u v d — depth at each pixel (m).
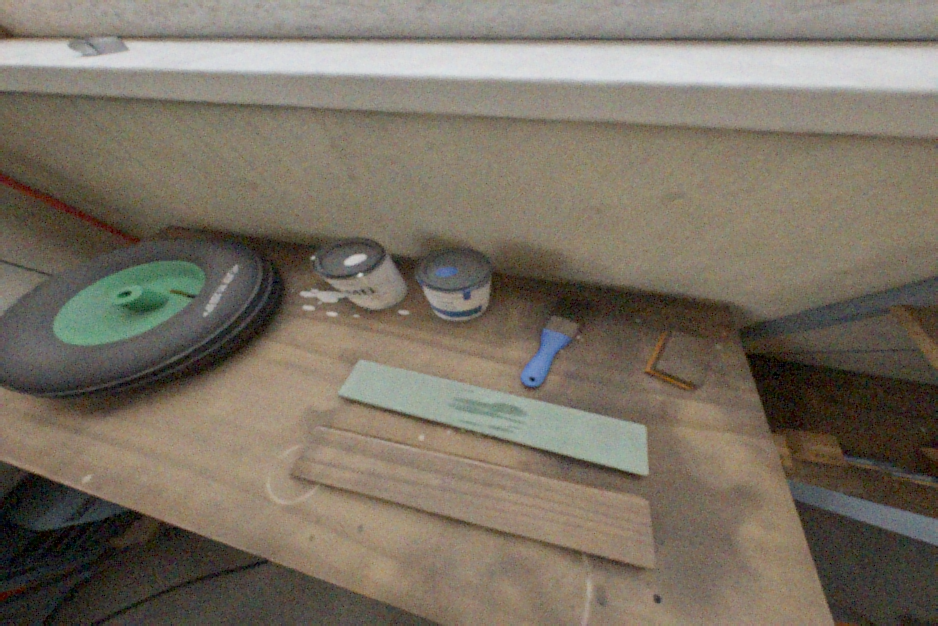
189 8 0.292
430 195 0.347
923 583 0.693
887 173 0.211
